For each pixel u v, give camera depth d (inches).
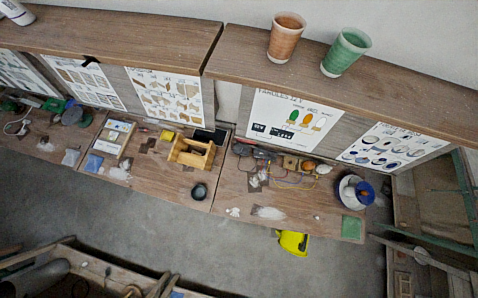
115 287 43.55
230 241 56.56
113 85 22.54
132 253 52.98
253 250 55.78
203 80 18.98
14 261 35.43
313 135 22.83
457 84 10.66
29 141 34.57
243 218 31.44
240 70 9.58
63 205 56.91
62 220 54.96
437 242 37.45
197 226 57.81
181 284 50.59
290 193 33.51
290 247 44.35
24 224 53.34
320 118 19.88
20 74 24.57
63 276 42.37
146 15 11.55
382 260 55.32
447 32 7.90
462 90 10.45
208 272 52.47
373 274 53.61
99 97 25.76
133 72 19.70
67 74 22.26
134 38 10.48
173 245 54.94
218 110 30.46
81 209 56.89
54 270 40.17
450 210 46.00
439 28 7.85
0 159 61.76
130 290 42.44
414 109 9.39
